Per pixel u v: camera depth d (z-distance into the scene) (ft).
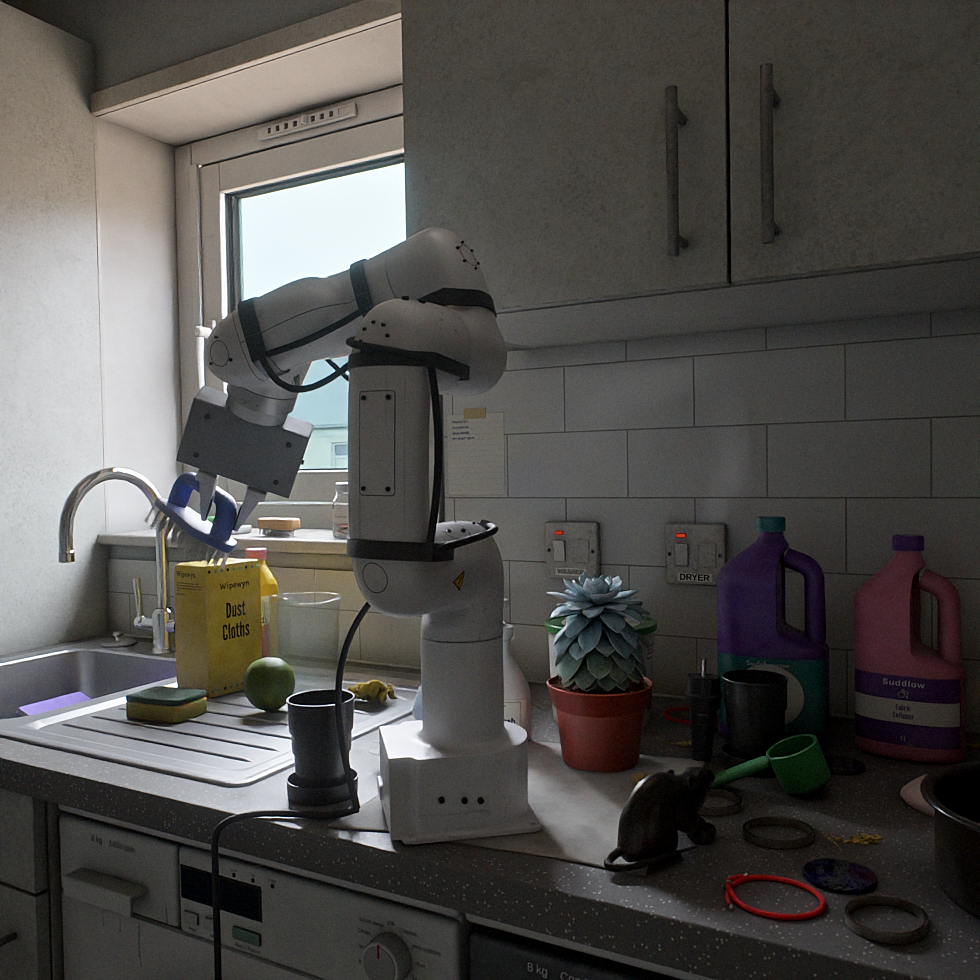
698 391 4.107
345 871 2.654
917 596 3.422
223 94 5.799
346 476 6.009
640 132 3.112
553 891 2.315
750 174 2.932
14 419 5.609
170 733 3.827
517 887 2.366
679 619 4.188
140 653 5.457
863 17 2.749
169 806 3.022
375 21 4.902
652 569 4.245
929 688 3.208
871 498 3.759
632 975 2.464
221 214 6.514
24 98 5.670
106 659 5.563
